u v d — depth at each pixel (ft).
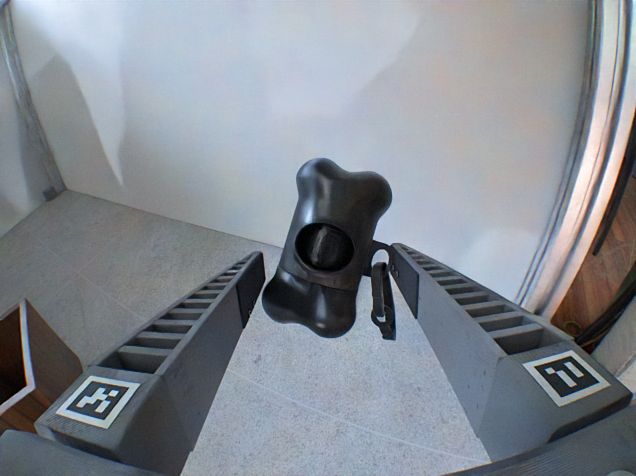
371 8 0.769
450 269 0.370
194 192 1.692
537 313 1.008
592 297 3.742
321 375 1.062
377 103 0.960
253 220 1.599
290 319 0.468
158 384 0.180
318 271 0.454
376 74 0.900
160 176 1.761
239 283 0.388
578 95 0.626
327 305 0.459
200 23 1.024
